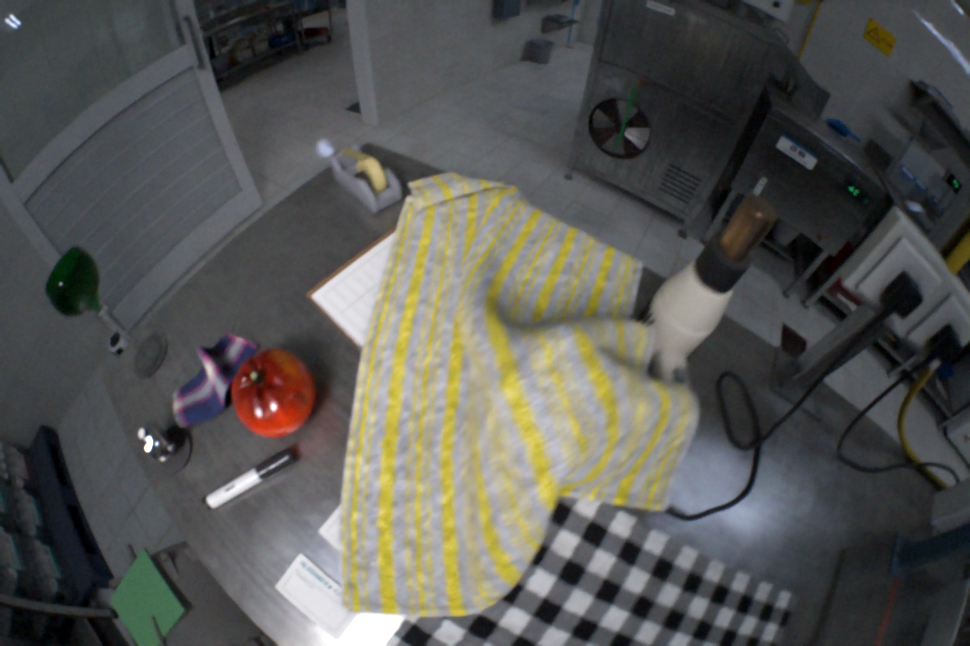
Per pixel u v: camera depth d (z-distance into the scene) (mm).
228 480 315
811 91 1087
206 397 361
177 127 1045
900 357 1221
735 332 470
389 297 457
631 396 270
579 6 3437
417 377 399
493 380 287
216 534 277
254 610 239
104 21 441
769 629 231
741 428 387
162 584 378
